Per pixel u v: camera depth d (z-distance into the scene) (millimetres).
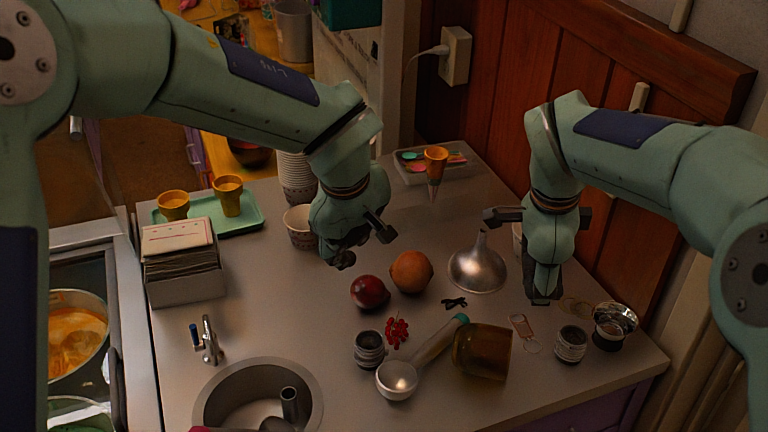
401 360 932
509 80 1286
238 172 1556
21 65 323
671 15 892
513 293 1104
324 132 607
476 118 1453
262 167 1577
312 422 881
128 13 398
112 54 380
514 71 1261
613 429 1095
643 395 1060
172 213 1150
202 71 447
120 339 1038
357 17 1269
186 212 1169
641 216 1002
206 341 934
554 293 813
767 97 759
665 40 868
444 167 1197
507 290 1109
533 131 653
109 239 1229
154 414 909
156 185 2865
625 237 1049
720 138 423
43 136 345
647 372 988
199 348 939
